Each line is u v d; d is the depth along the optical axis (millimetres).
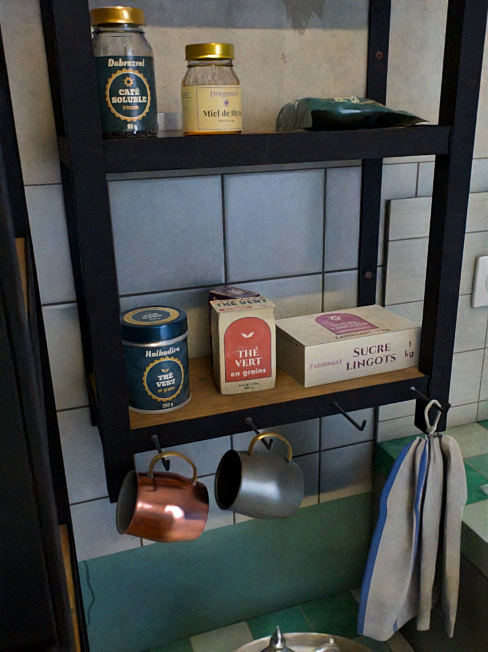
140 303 811
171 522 612
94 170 557
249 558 1009
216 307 716
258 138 600
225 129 621
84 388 822
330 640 860
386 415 995
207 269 827
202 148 586
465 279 962
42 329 709
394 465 747
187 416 689
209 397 734
